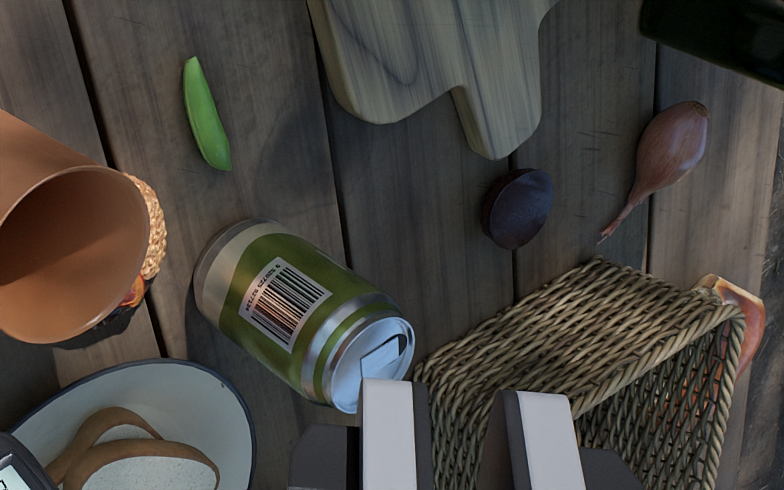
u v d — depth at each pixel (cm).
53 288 58.2
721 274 107.4
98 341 71.6
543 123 84.9
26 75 61.2
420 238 83.2
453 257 86.1
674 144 87.9
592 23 82.9
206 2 65.1
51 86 62.3
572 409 81.3
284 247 69.6
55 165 52.5
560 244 92.3
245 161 71.6
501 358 86.9
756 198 104.9
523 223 84.7
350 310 65.3
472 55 75.1
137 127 66.3
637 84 88.7
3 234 61.2
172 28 64.7
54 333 55.8
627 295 89.8
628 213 95.4
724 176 100.5
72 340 70.5
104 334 71.6
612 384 82.6
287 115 71.8
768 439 324.0
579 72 84.5
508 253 89.3
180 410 76.6
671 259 101.8
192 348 76.1
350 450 13.9
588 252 94.8
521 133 81.0
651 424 99.4
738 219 104.8
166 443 74.6
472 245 86.6
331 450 13.9
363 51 70.1
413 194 80.8
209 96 66.6
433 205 82.4
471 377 86.3
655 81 90.4
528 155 85.5
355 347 65.5
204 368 74.0
